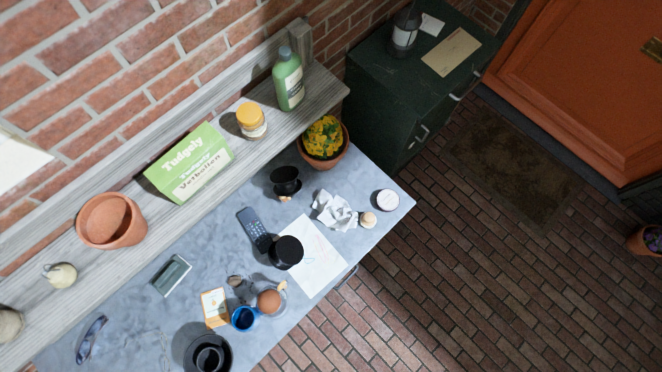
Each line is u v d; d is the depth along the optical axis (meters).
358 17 1.225
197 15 0.746
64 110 0.684
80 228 0.801
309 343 1.924
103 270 0.880
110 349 1.120
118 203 0.862
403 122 1.369
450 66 1.305
